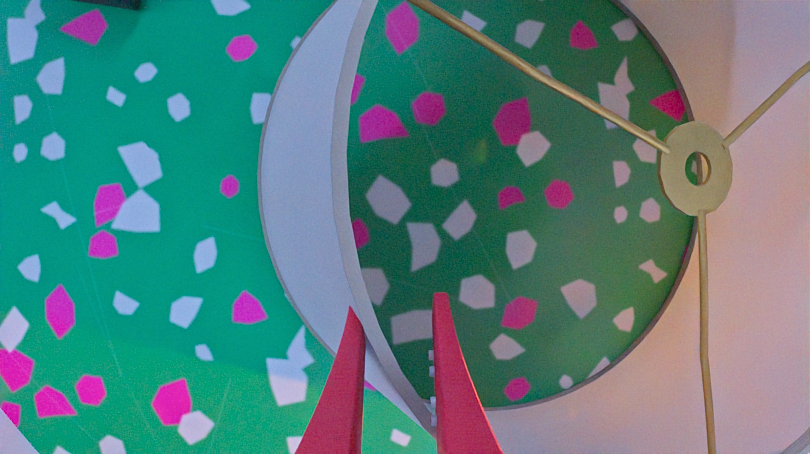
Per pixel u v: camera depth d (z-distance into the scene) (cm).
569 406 32.1
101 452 30.9
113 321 30.8
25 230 29.7
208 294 31.6
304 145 17.8
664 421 24.7
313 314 25.1
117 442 31.0
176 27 30.7
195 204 31.3
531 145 34.1
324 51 17.6
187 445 31.7
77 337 30.5
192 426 31.7
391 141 32.8
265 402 32.3
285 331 32.3
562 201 34.6
